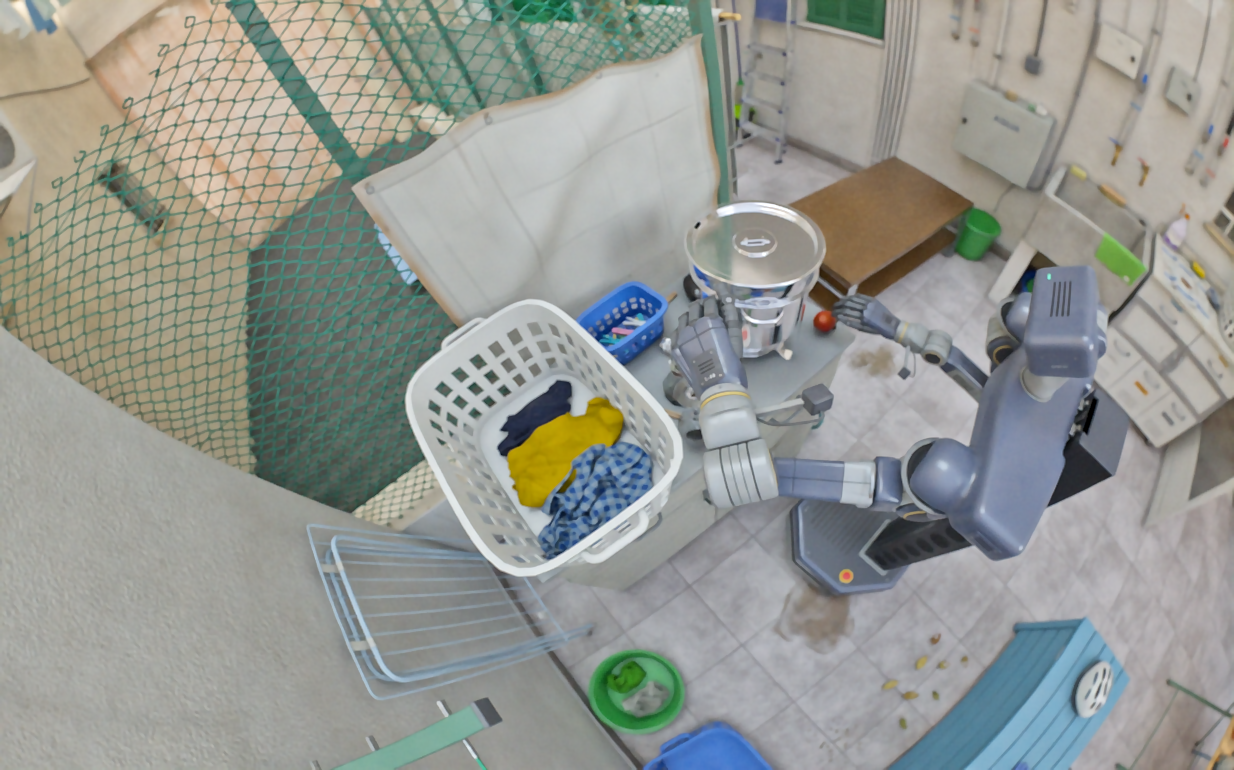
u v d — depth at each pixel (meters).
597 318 1.112
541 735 1.023
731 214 0.824
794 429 1.337
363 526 1.136
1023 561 1.276
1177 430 0.955
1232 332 0.510
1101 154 0.999
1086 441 0.381
